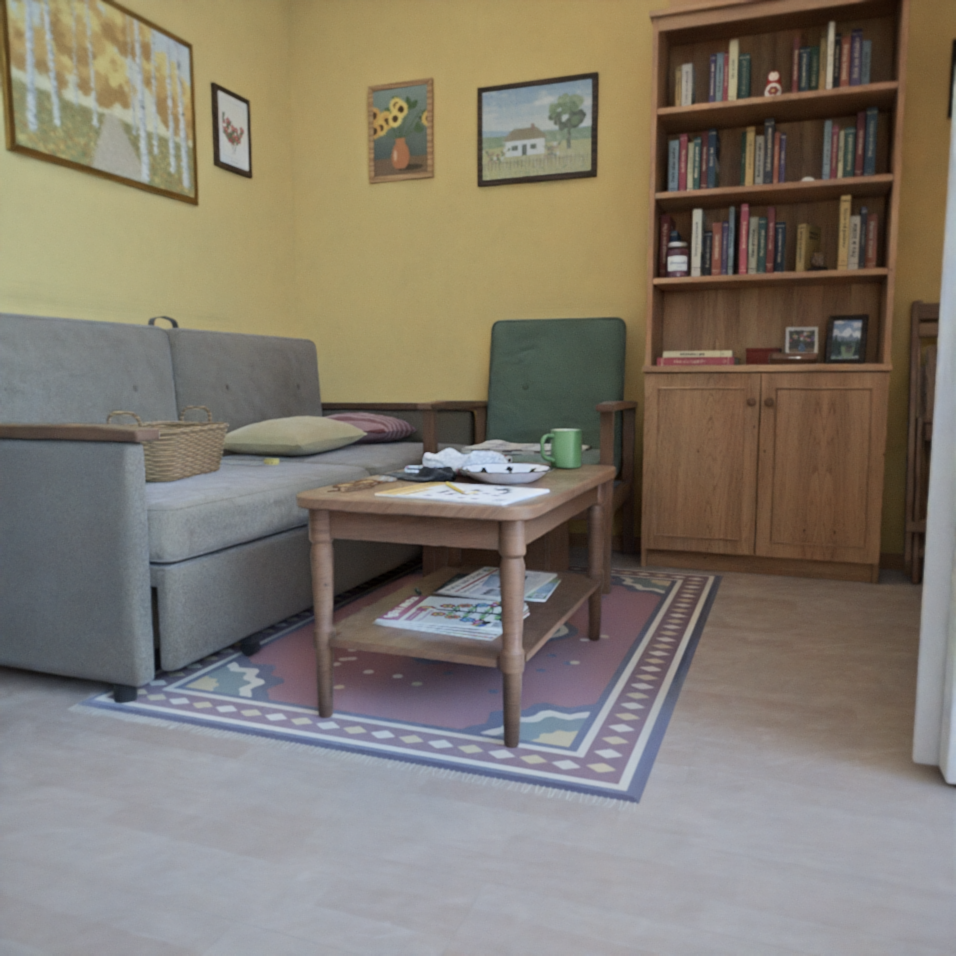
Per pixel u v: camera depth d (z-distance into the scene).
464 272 3.516
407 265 3.605
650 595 2.654
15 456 1.790
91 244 2.709
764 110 2.867
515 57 3.340
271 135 3.597
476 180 3.453
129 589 1.719
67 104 2.579
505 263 3.449
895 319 2.964
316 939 1.028
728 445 2.926
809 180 2.814
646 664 2.006
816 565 2.902
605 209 3.280
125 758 1.523
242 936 1.033
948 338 1.381
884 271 2.714
